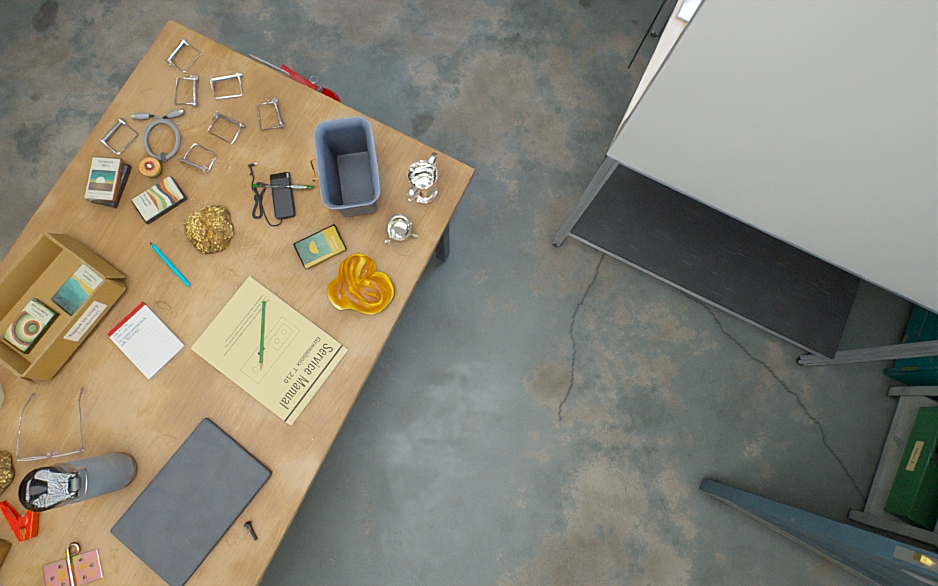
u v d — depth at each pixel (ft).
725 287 6.537
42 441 4.154
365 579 6.454
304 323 4.381
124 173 4.543
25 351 4.268
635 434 6.895
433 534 6.578
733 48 2.946
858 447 6.968
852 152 3.233
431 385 6.918
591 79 7.833
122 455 4.058
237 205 4.570
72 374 4.257
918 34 2.415
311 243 4.479
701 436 6.921
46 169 7.274
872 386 7.127
